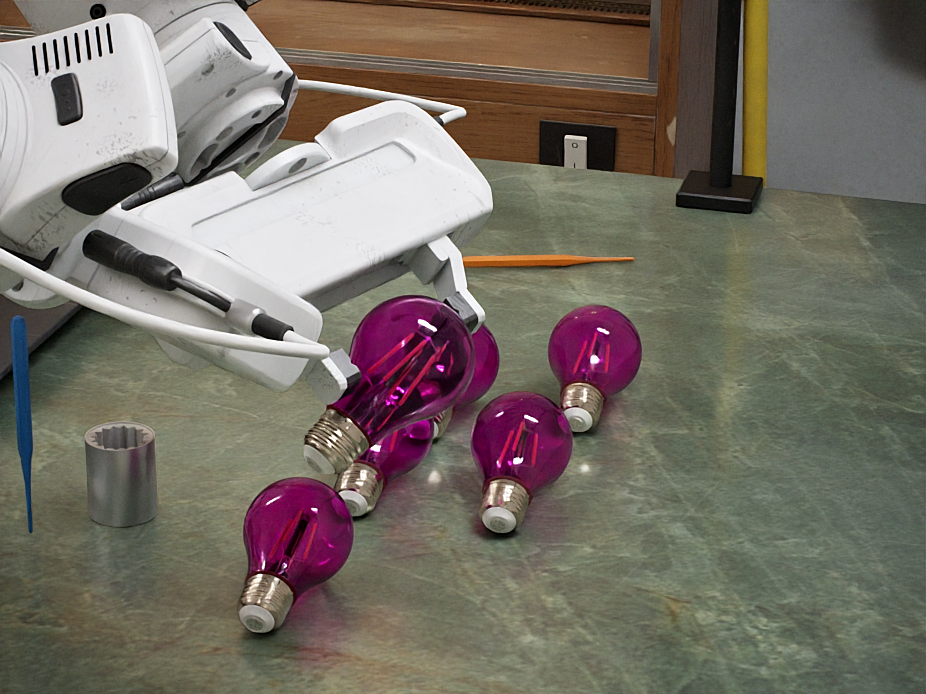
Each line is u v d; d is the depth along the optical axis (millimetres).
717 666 1258
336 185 1195
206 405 1553
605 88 2213
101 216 938
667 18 2171
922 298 1744
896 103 2526
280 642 1275
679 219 1890
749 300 1735
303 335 946
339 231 1174
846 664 1261
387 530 1396
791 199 1939
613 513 1420
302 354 874
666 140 2213
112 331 1664
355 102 2276
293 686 1233
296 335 887
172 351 1126
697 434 1523
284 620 1297
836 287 1761
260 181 1165
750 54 2234
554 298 1732
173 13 1178
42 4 1200
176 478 1454
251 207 1163
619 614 1308
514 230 1861
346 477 1403
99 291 927
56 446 1492
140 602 1312
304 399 1564
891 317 1709
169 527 1394
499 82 2233
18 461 1472
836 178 2573
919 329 1689
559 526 1403
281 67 1189
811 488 1454
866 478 1467
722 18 1873
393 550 1373
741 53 2549
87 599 1314
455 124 2259
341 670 1249
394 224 1192
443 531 1396
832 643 1281
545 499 1436
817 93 2544
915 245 1846
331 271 1158
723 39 1879
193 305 909
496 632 1288
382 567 1354
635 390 1585
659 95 2199
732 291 1750
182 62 1122
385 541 1383
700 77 2315
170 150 883
